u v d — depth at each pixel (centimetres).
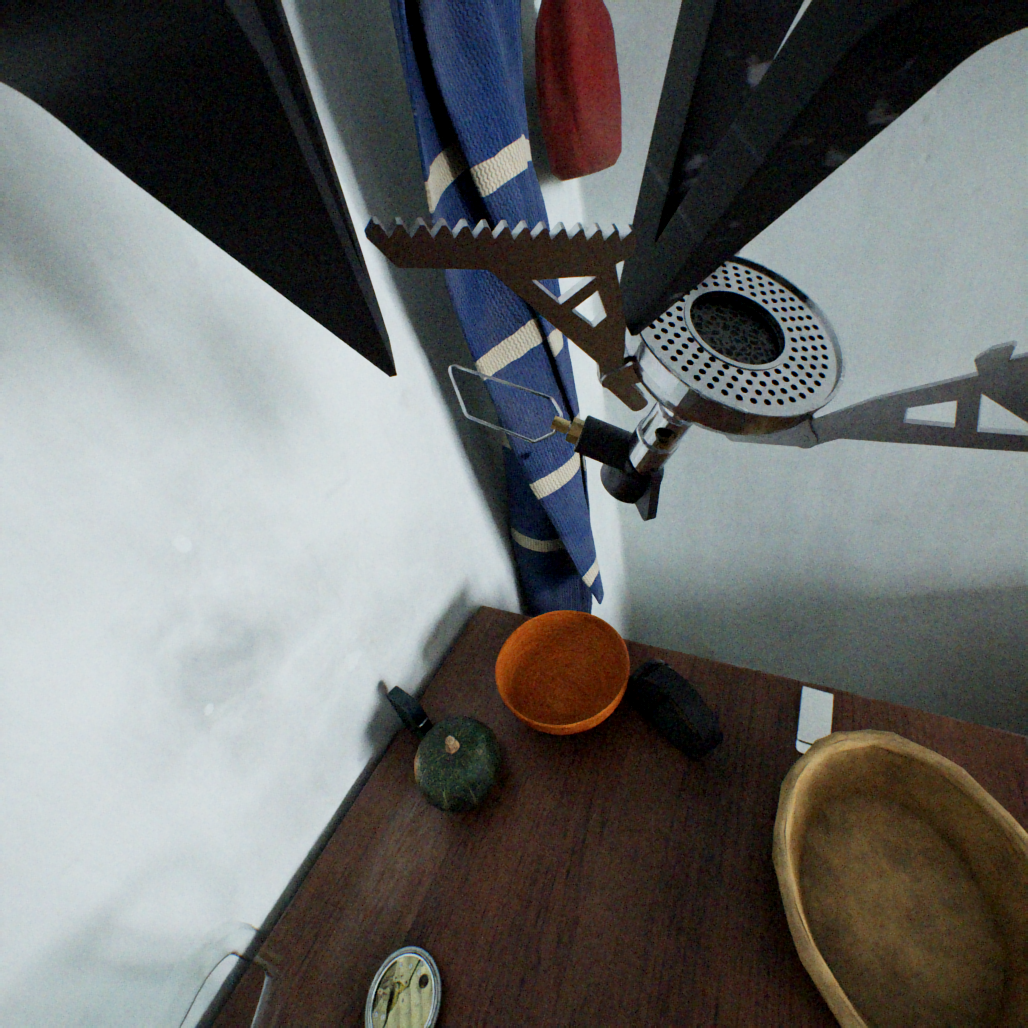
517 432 46.4
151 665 27.8
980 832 29.1
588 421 16.8
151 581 27.4
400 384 43.9
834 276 65.8
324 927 35.0
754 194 7.3
